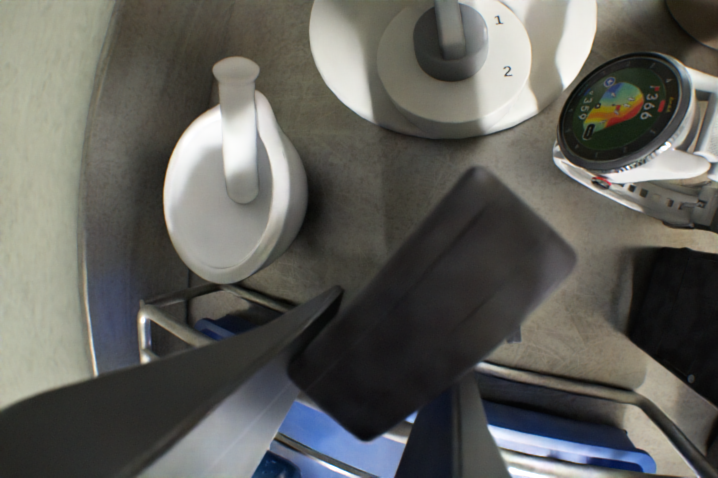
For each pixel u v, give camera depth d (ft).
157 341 0.651
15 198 0.342
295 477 0.301
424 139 0.488
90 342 0.477
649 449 0.355
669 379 0.346
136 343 0.590
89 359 0.487
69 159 0.424
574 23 0.326
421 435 0.177
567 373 0.420
